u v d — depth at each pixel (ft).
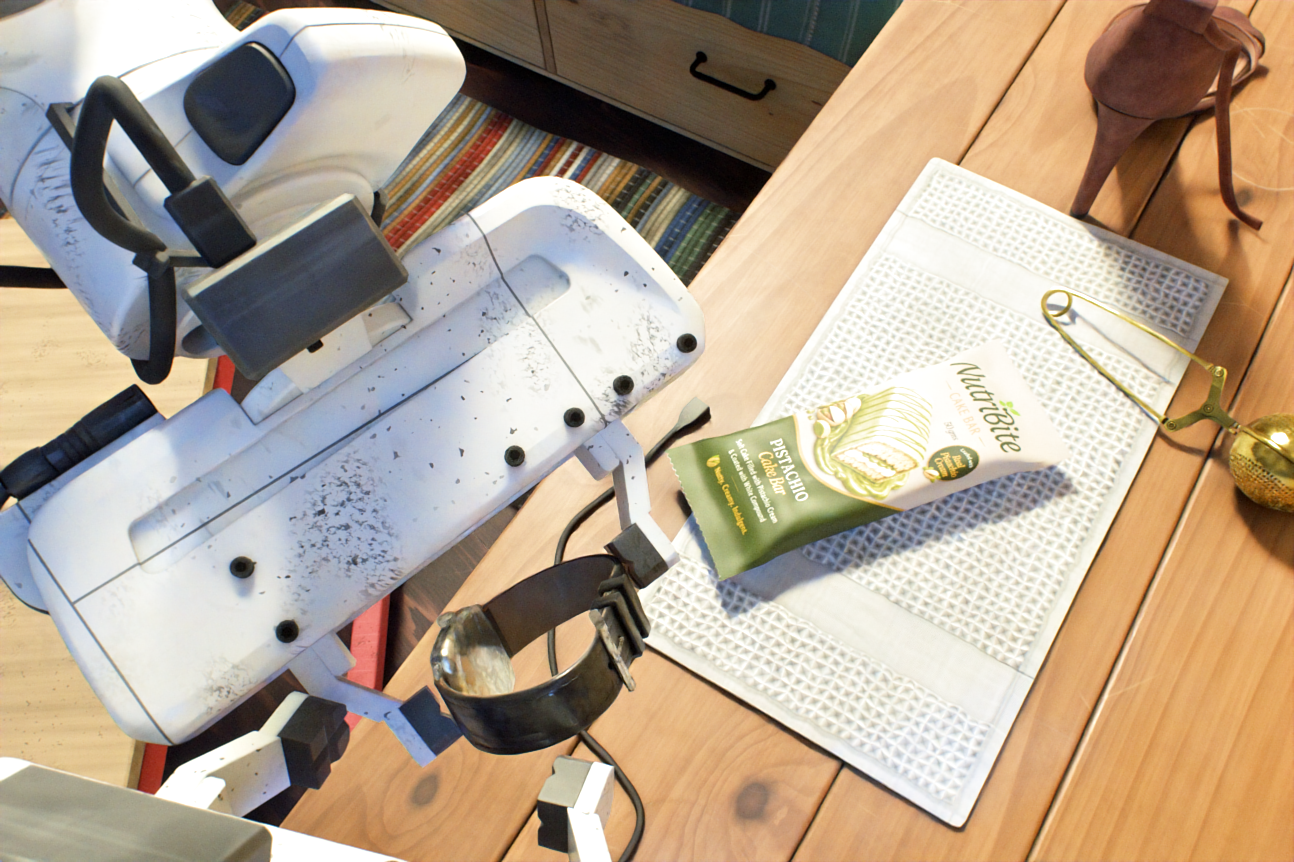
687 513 1.797
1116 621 1.678
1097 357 1.896
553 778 0.869
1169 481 1.789
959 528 1.753
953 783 1.561
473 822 1.571
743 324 1.975
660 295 1.068
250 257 0.739
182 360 2.631
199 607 0.935
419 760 0.981
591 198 1.056
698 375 1.926
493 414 1.018
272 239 0.745
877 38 2.319
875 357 1.917
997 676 1.634
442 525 0.992
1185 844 1.518
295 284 0.752
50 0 0.878
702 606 1.706
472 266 1.024
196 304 0.728
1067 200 2.084
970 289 1.980
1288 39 2.267
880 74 2.266
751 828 1.552
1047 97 2.216
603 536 1.782
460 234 1.008
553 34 5.379
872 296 1.981
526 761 1.611
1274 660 1.639
